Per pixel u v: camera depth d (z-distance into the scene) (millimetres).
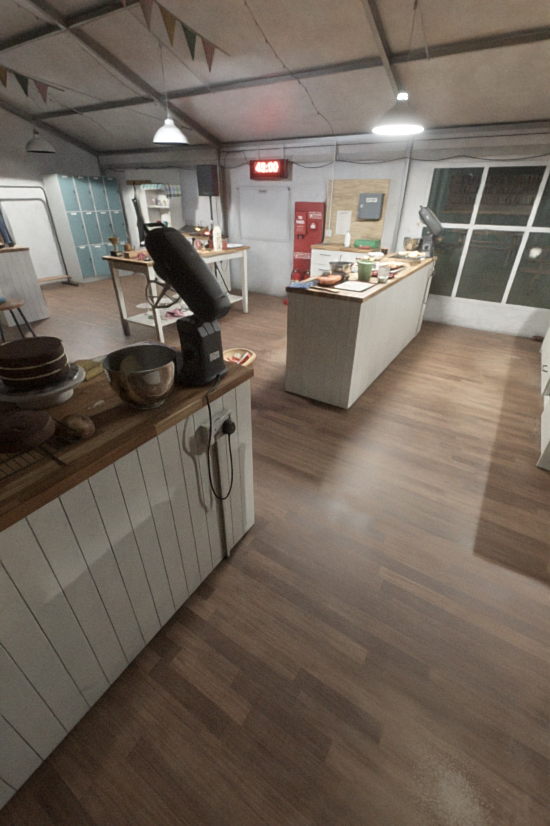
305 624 1494
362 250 4755
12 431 850
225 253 4695
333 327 2739
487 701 1273
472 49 2933
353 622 1503
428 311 5098
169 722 1213
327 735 1188
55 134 6370
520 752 1156
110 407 1193
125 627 1276
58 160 6542
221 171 5810
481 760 1139
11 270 4563
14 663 936
